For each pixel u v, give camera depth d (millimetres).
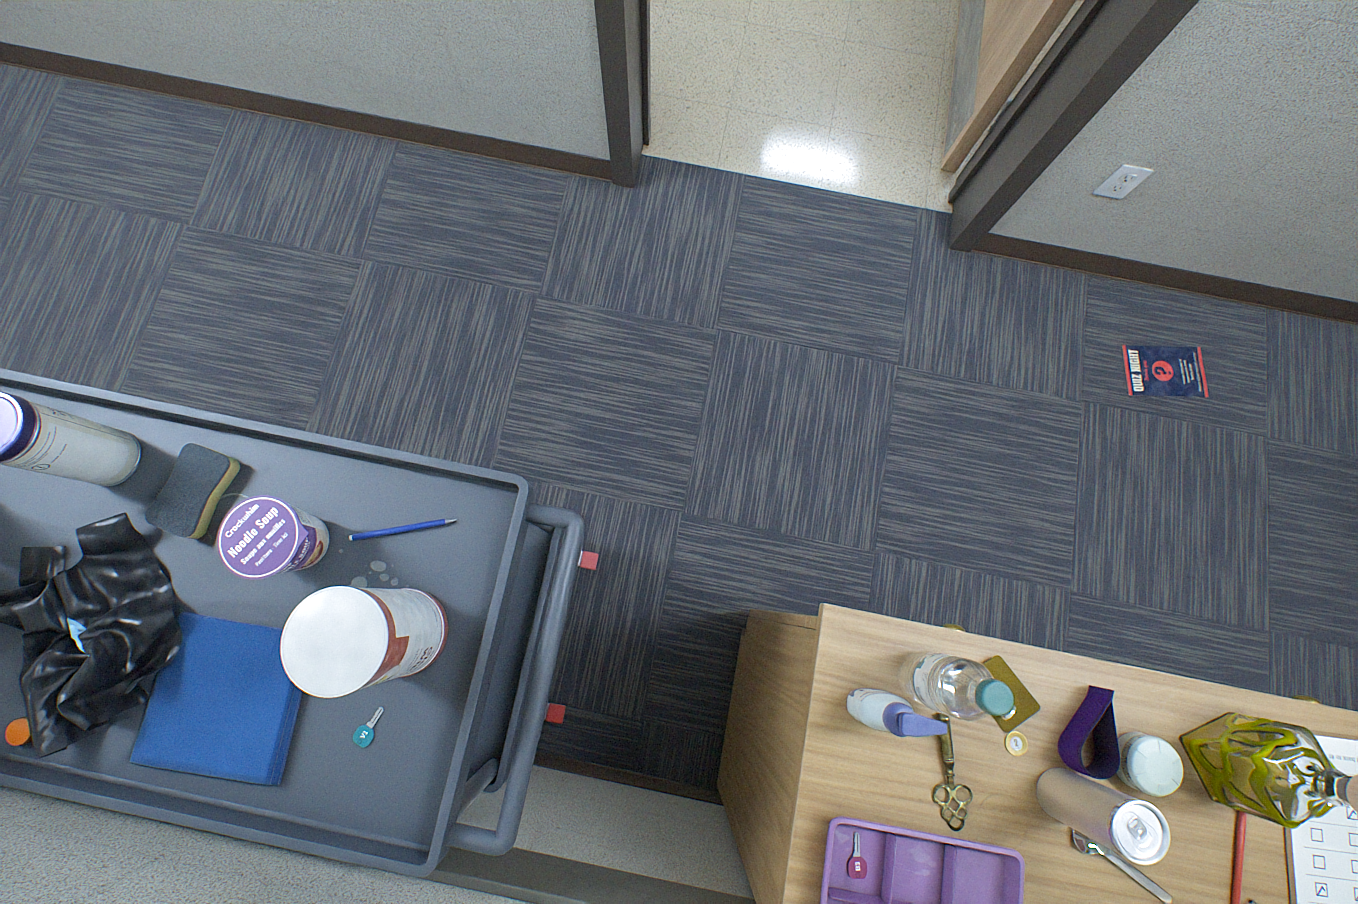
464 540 935
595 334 1940
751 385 1915
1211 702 908
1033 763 886
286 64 1840
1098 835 755
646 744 1694
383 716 881
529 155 2009
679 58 2159
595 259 1993
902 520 1837
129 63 1977
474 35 1602
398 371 1901
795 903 842
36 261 1952
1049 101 1534
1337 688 1762
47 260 1953
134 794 834
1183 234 1778
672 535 1814
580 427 1876
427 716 882
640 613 1766
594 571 1788
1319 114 1355
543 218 2020
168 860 839
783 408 1902
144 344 1902
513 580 923
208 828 806
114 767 860
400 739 875
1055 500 1859
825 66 2165
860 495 1850
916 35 2199
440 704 886
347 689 687
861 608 1781
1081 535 1839
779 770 1041
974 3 2050
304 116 2048
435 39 1638
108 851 831
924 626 922
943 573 1807
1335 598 1815
